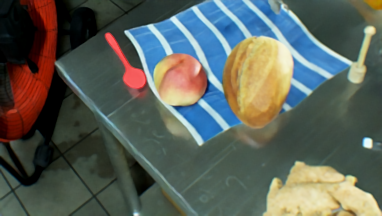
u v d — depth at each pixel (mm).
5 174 1626
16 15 1393
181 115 721
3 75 1587
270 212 580
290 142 663
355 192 566
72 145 1662
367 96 692
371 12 803
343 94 702
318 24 804
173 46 824
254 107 653
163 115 729
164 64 710
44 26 1800
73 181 1564
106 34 868
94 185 1542
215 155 668
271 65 662
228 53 792
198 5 883
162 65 711
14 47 1404
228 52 793
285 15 829
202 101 734
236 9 860
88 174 1573
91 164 1597
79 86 798
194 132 696
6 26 1362
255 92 653
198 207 621
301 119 685
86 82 802
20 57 1443
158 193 1281
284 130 677
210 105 726
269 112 651
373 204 556
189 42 824
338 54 754
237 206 613
